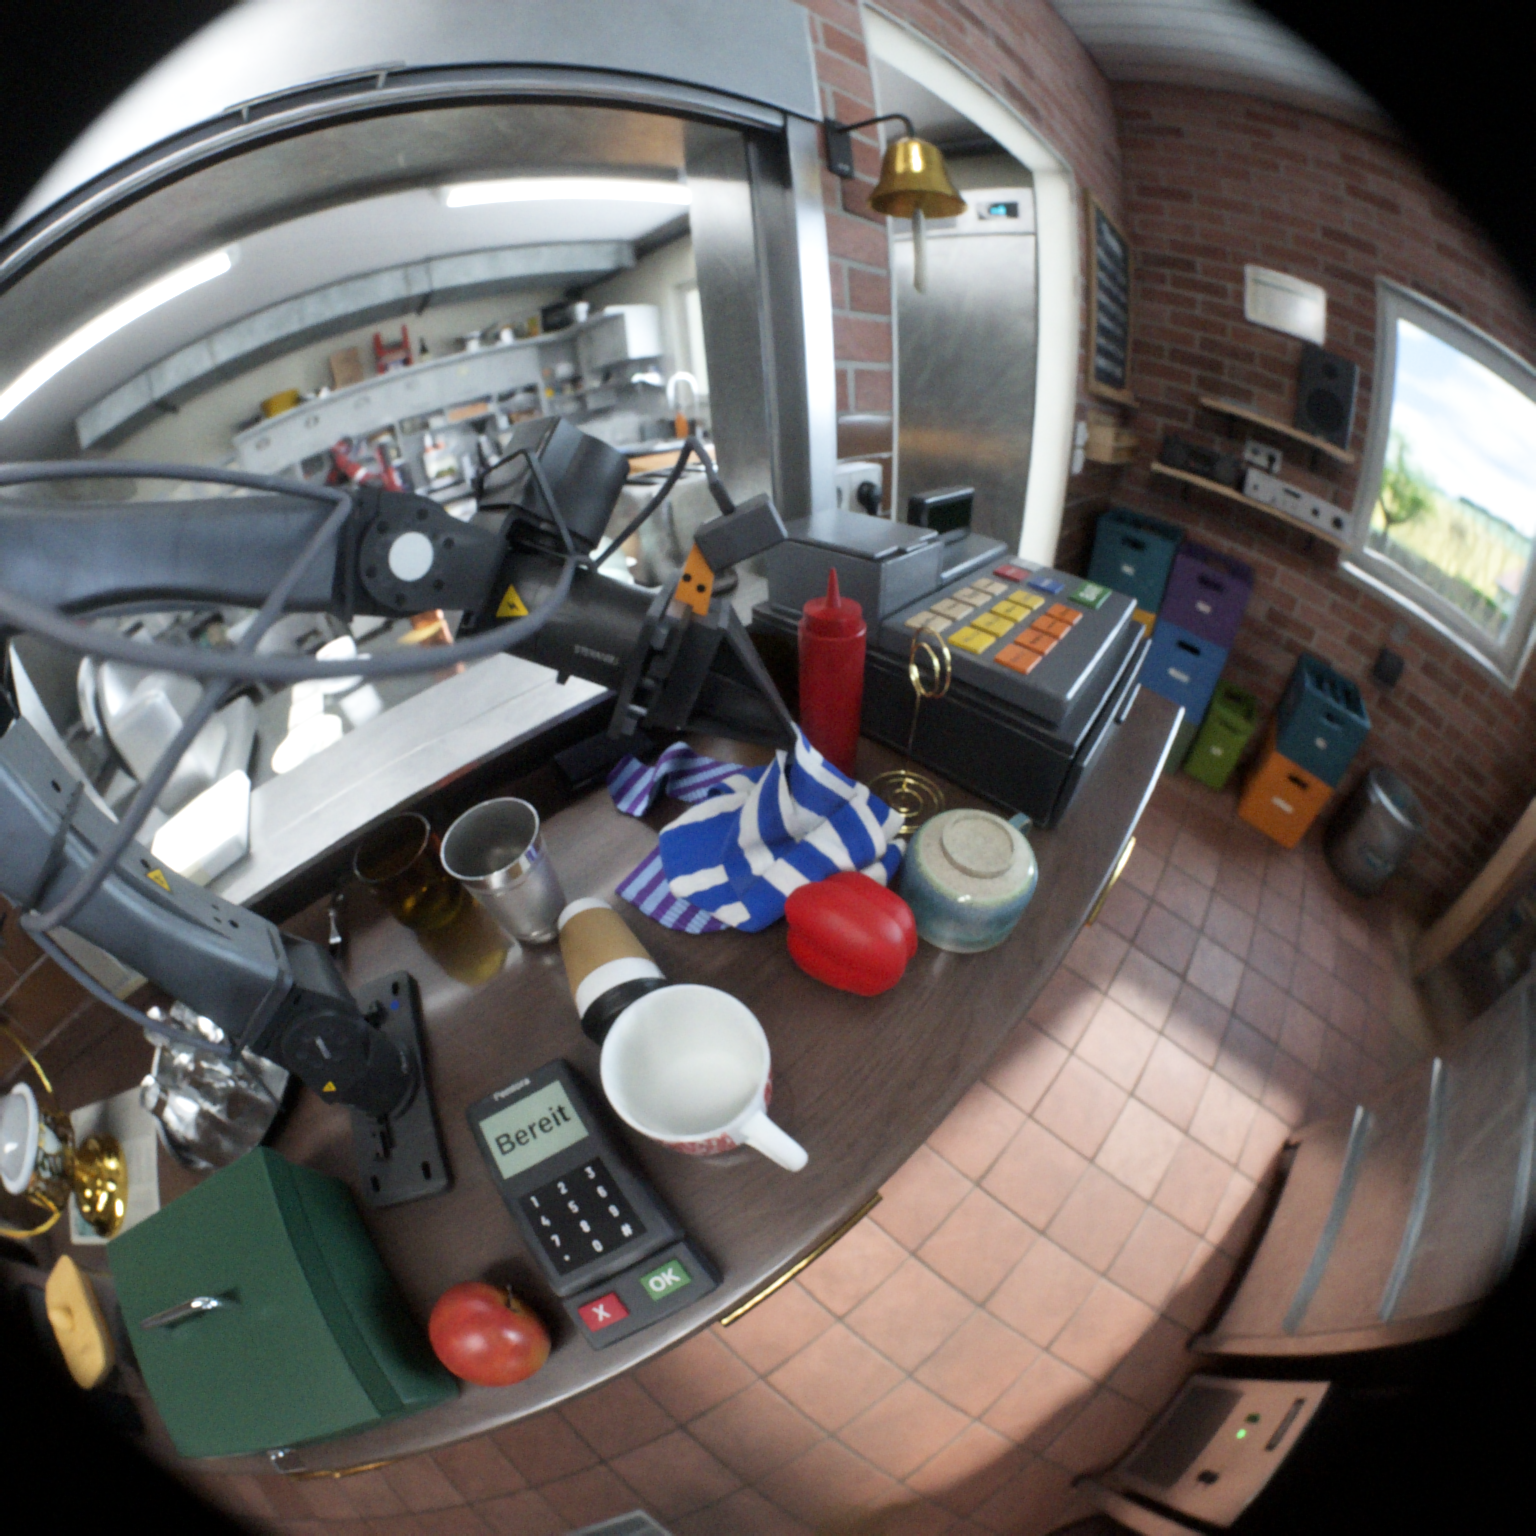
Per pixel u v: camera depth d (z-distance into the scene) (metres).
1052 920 0.360
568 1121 0.245
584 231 2.057
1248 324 0.777
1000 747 0.419
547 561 0.258
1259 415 0.964
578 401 3.941
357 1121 0.250
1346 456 0.671
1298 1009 0.859
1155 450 1.394
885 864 0.386
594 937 0.323
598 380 3.690
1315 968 0.925
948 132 0.927
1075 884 0.382
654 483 0.851
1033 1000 0.314
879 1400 0.464
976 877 0.328
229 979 0.153
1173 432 1.291
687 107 0.225
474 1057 0.309
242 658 0.064
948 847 0.341
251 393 2.130
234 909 0.184
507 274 2.078
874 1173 0.243
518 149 0.252
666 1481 0.316
